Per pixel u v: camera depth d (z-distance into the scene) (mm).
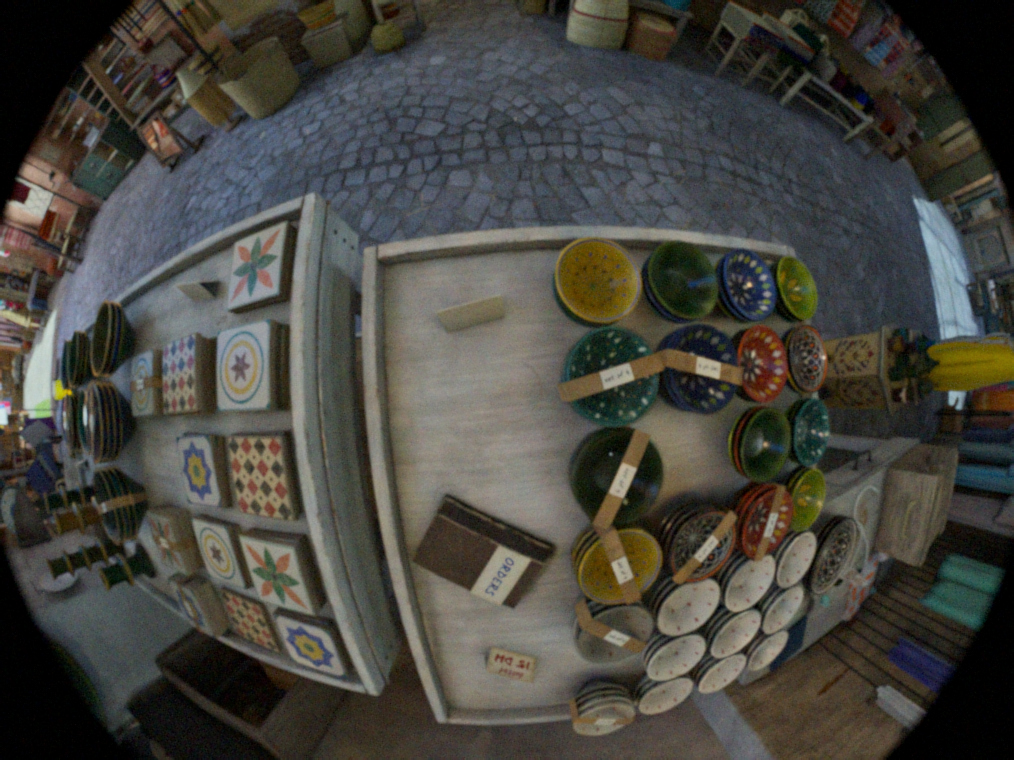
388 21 997
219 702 349
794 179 1174
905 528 288
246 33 688
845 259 1155
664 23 944
